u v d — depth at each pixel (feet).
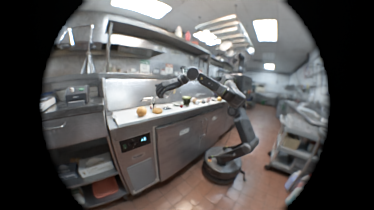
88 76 1.797
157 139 2.412
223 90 1.687
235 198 2.649
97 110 1.494
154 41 3.732
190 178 3.664
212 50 13.899
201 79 1.680
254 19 4.978
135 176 2.257
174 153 2.988
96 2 3.084
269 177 3.253
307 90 6.325
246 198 2.558
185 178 3.658
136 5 4.534
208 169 3.516
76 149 2.213
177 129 2.847
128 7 4.574
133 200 2.423
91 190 1.859
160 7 5.050
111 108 2.084
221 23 6.570
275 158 3.735
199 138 3.896
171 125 2.643
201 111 3.823
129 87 2.491
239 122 2.914
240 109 3.060
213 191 3.049
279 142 3.339
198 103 3.329
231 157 3.061
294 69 12.623
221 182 3.261
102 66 7.912
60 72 5.039
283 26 4.322
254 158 4.686
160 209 2.301
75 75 1.561
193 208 2.417
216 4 4.457
